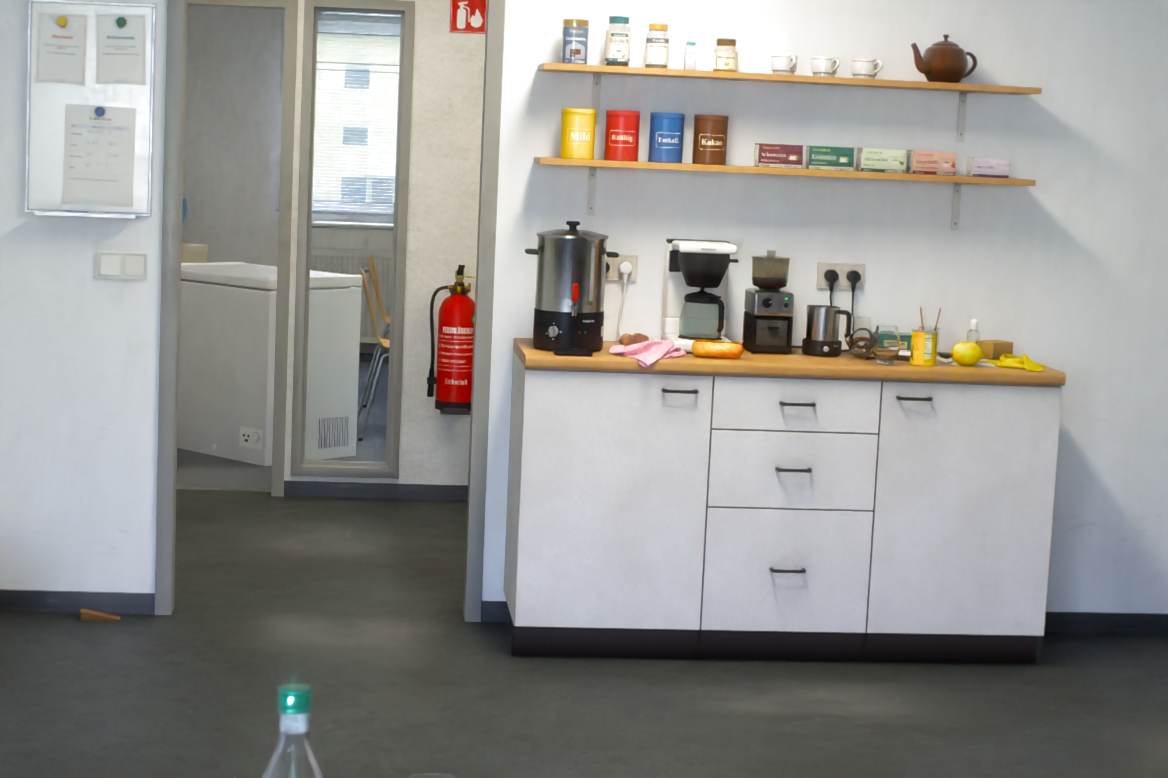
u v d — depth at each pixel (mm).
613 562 6012
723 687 5821
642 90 6332
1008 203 6490
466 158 8412
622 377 5948
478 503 6428
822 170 6196
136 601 6366
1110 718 5661
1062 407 6589
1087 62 6459
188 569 7036
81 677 5617
